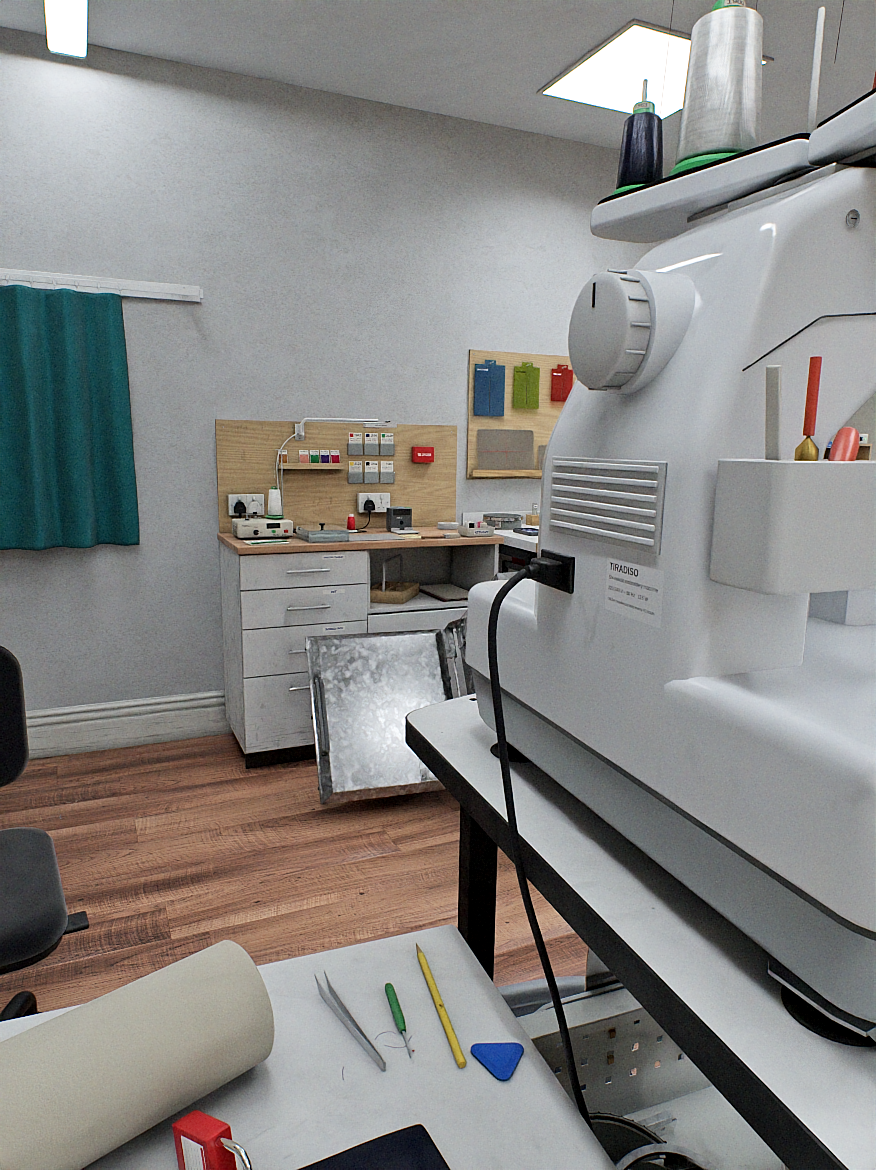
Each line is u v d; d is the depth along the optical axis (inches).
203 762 127.03
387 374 140.83
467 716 35.00
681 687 18.84
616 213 26.98
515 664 27.04
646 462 19.52
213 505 132.52
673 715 19.11
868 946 14.67
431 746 31.54
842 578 16.92
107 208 118.72
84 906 87.68
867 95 19.05
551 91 126.18
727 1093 15.98
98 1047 22.02
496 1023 28.33
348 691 110.71
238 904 88.54
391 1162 22.26
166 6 103.92
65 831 104.20
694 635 18.64
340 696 110.14
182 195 122.53
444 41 111.82
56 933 51.50
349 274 135.05
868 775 14.12
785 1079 15.21
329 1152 23.09
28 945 49.90
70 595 125.94
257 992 24.92
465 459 149.91
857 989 15.13
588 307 20.74
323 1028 27.95
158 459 127.76
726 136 24.17
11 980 75.61
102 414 120.83
